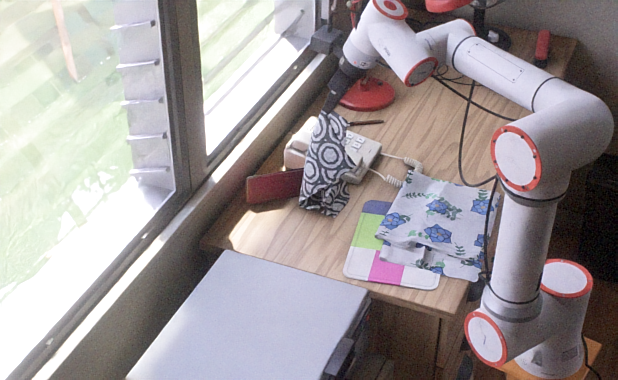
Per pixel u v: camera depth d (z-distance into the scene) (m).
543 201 1.659
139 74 1.864
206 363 1.870
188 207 2.137
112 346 1.995
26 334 1.719
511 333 1.851
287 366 1.864
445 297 2.066
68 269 1.797
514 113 2.656
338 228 2.254
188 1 1.944
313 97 2.760
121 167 1.885
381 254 2.154
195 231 2.236
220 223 2.269
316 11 2.652
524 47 2.959
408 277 2.112
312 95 2.748
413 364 2.179
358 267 2.138
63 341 1.810
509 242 1.749
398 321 2.123
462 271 2.120
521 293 1.804
